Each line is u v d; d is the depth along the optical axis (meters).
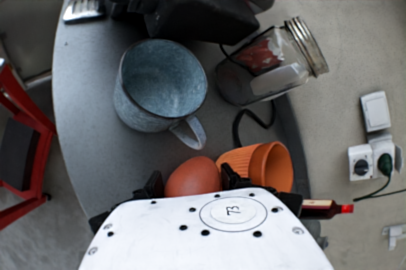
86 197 0.122
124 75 0.153
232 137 0.256
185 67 0.167
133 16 0.177
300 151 0.356
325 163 0.320
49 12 0.227
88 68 0.137
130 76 0.163
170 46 0.143
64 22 0.107
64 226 0.573
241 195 0.083
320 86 0.279
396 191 0.138
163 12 0.105
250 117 0.295
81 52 0.130
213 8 0.116
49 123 0.446
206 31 0.155
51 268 0.386
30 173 0.379
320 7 0.188
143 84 0.173
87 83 0.137
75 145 0.124
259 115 0.316
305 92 0.314
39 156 0.436
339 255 0.294
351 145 0.254
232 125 0.260
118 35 0.162
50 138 0.496
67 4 0.099
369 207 0.220
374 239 0.190
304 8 0.219
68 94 0.122
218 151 0.234
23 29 0.169
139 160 0.165
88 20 0.132
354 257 0.241
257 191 0.086
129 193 0.151
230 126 0.257
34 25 0.213
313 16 0.215
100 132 0.143
